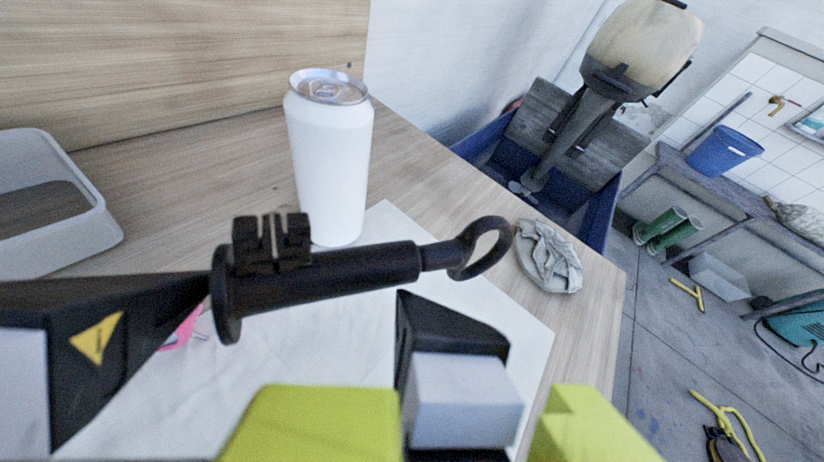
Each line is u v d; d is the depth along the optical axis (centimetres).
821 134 155.1
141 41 26.5
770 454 127.4
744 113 168.1
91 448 15.9
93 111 26.9
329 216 24.6
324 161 20.1
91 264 21.8
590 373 28.8
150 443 16.7
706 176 172.7
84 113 26.5
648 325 157.7
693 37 73.6
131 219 25.0
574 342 30.7
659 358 144.5
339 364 22.4
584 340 31.3
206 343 20.7
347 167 21.2
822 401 160.0
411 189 39.2
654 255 206.9
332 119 18.0
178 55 29.3
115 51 25.6
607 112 106.0
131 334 6.9
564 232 43.6
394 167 41.3
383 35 53.7
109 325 6.3
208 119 35.6
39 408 5.1
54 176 25.2
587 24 206.3
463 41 79.1
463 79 95.1
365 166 23.1
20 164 23.4
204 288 9.7
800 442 136.8
